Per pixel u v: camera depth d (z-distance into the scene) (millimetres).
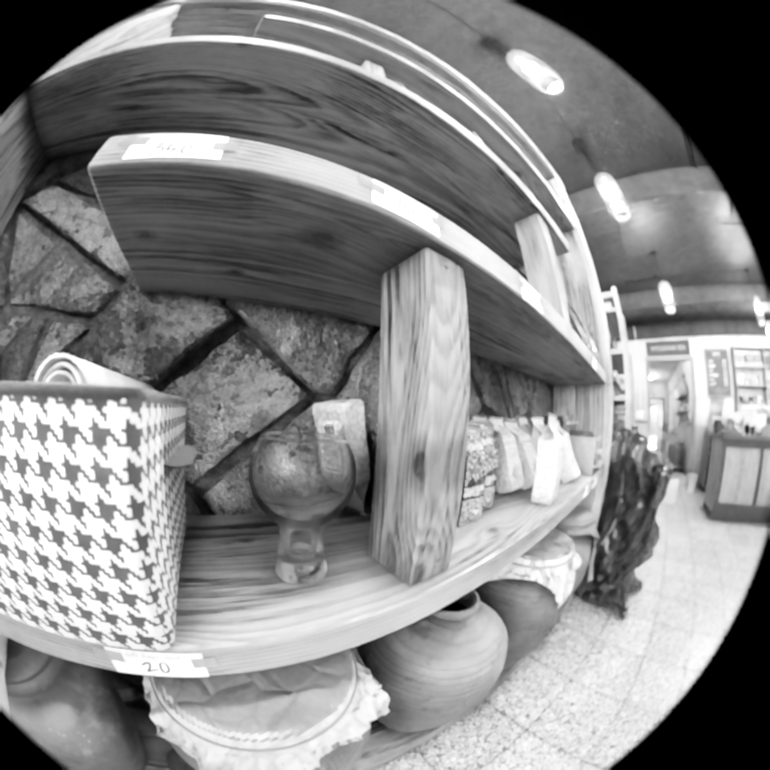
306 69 173
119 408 106
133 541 108
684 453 2238
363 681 227
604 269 1702
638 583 559
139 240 197
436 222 217
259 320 425
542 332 407
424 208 211
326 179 164
